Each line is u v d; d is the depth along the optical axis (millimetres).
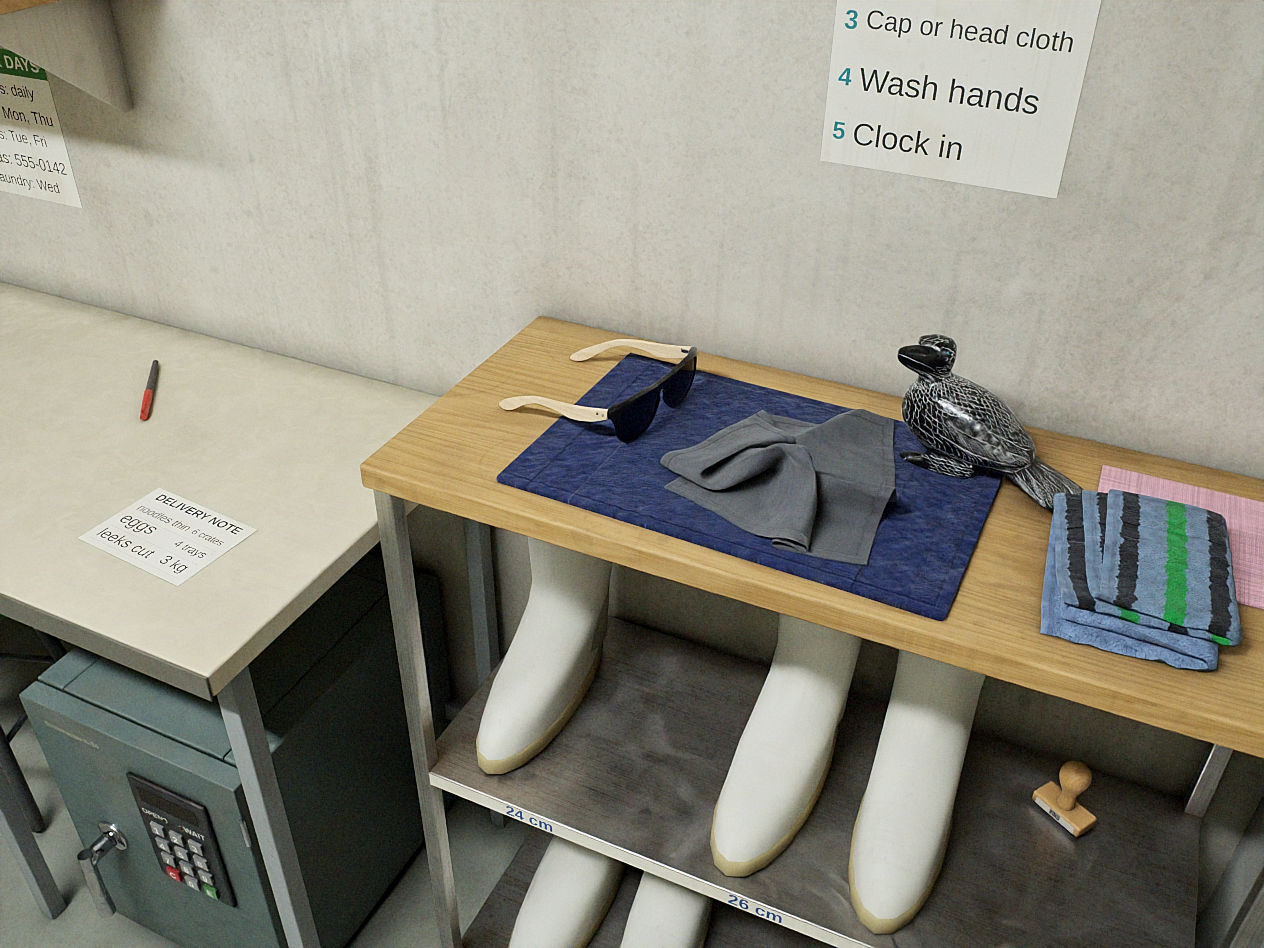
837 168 1017
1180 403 994
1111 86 886
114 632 1019
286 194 1316
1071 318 997
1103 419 1032
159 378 1406
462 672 1651
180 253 1446
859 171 1010
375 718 1466
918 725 1112
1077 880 1115
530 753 1228
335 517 1169
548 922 1420
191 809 1276
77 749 1344
